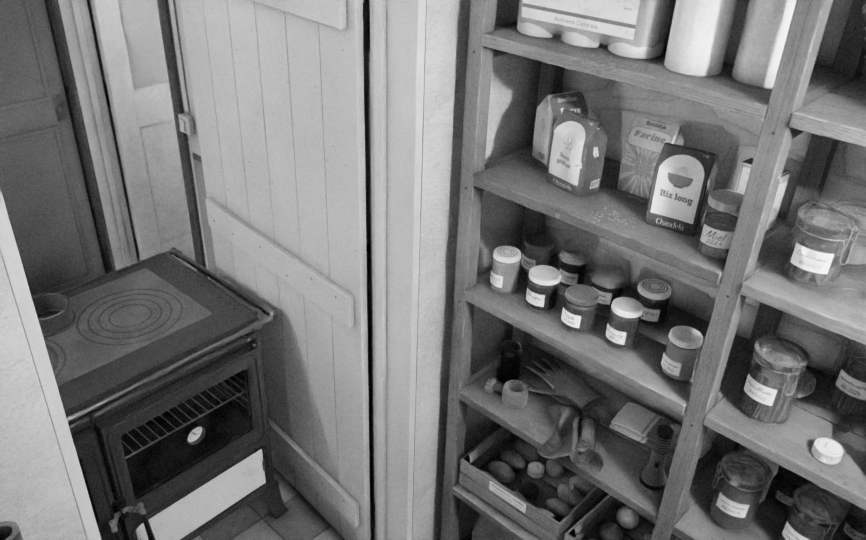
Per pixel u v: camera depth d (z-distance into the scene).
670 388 1.637
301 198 2.103
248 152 2.247
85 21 3.306
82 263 3.852
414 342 2.021
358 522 2.526
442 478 2.426
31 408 1.276
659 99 1.754
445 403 2.259
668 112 1.755
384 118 1.753
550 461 2.345
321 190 2.010
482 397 2.105
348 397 2.291
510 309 1.882
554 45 1.546
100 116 3.502
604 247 2.022
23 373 1.241
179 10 2.552
